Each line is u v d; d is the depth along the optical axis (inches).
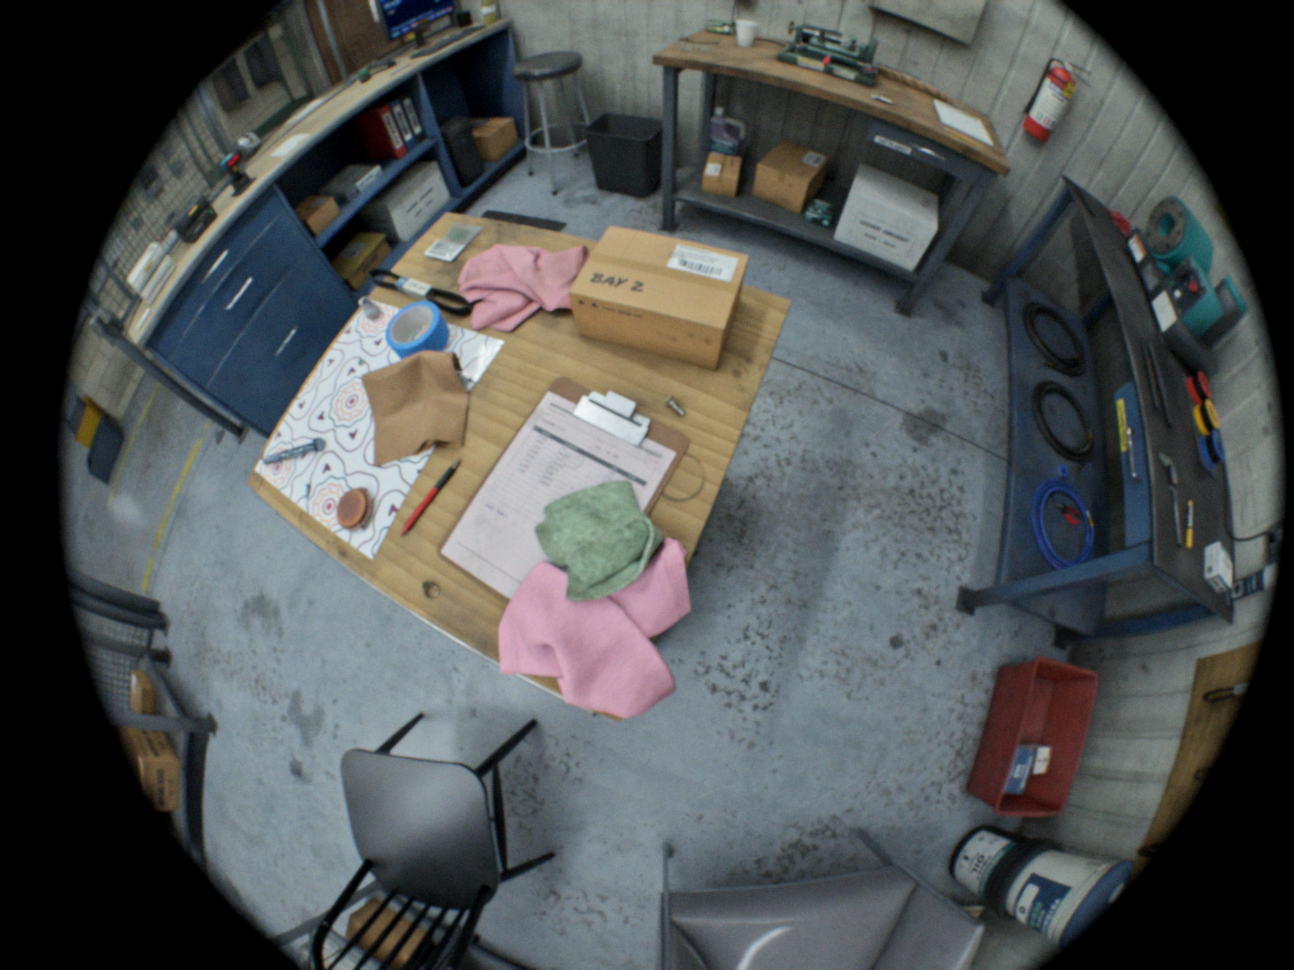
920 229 57.70
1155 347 31.44
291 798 40.42
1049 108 36.50
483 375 25.28
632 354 25.88
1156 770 22.28
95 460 49.87
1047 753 41.10
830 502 59.53
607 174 79.21
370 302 25.99
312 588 53.04
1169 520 23.64
